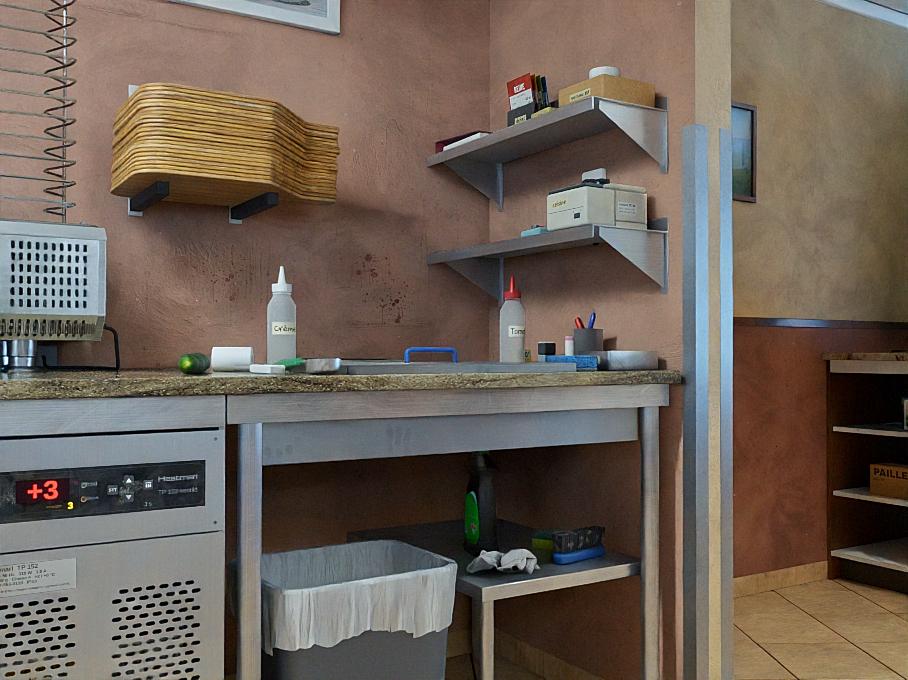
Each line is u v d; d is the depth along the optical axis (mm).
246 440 1555
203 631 1503
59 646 1483
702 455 2056
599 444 2332
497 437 1861
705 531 2058
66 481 1390
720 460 2088
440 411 1754
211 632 1510
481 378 1771
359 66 2551
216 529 1516
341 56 2522
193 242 2299
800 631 2943
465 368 1780
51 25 2127
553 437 1938
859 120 3771
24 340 1779
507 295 2194
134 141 1926
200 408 1508
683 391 2079
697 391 2049
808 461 3570
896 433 3388
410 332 2629
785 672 2567
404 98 2627
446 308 2695
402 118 2622
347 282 2525
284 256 2427
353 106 2540
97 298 1798
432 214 2673
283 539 2417
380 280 2579
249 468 1555
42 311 1744
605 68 2064
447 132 2703
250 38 2383
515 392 1849
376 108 2578
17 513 1354
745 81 3402
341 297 2514
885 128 3867
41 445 1375
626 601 2240
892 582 3444
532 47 2596
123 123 2036
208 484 1510
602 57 2334
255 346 2382
